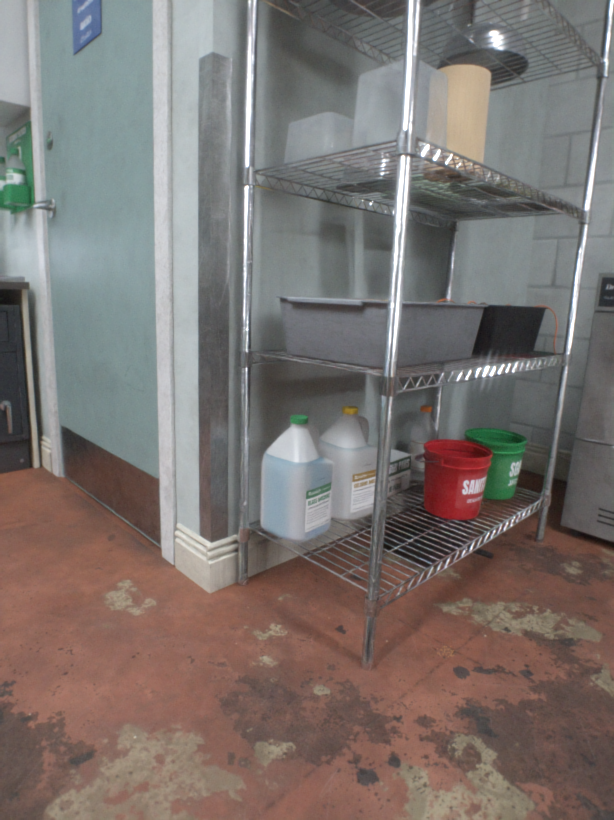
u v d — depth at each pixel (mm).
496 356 1340
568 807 756
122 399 1545
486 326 1309
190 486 1320
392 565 1463
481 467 1358
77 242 1648
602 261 2027
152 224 1297
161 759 818
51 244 1815
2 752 811
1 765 788
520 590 1355
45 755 811
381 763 827
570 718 929
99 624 1149
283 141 1211
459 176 1123
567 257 2120
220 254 1148
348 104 1331
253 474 1339
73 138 1580
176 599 1259
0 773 774
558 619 1231
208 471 1247
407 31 797
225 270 1165
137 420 1490
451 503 1381
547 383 2247
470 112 1031
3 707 902
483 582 1389
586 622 1222
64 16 1532
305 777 798
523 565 1486
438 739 878
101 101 1419
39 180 1792
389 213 1524
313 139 1272
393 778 801
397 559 1498
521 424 2354
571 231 2096
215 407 1216
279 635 1141
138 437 1499
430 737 881
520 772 816
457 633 1169
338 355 1061
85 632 1119
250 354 1203
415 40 795
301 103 1226
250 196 1127
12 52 1723
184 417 1299
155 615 1192
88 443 1784
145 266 1348
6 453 2041
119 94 1341
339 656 1080
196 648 1087
